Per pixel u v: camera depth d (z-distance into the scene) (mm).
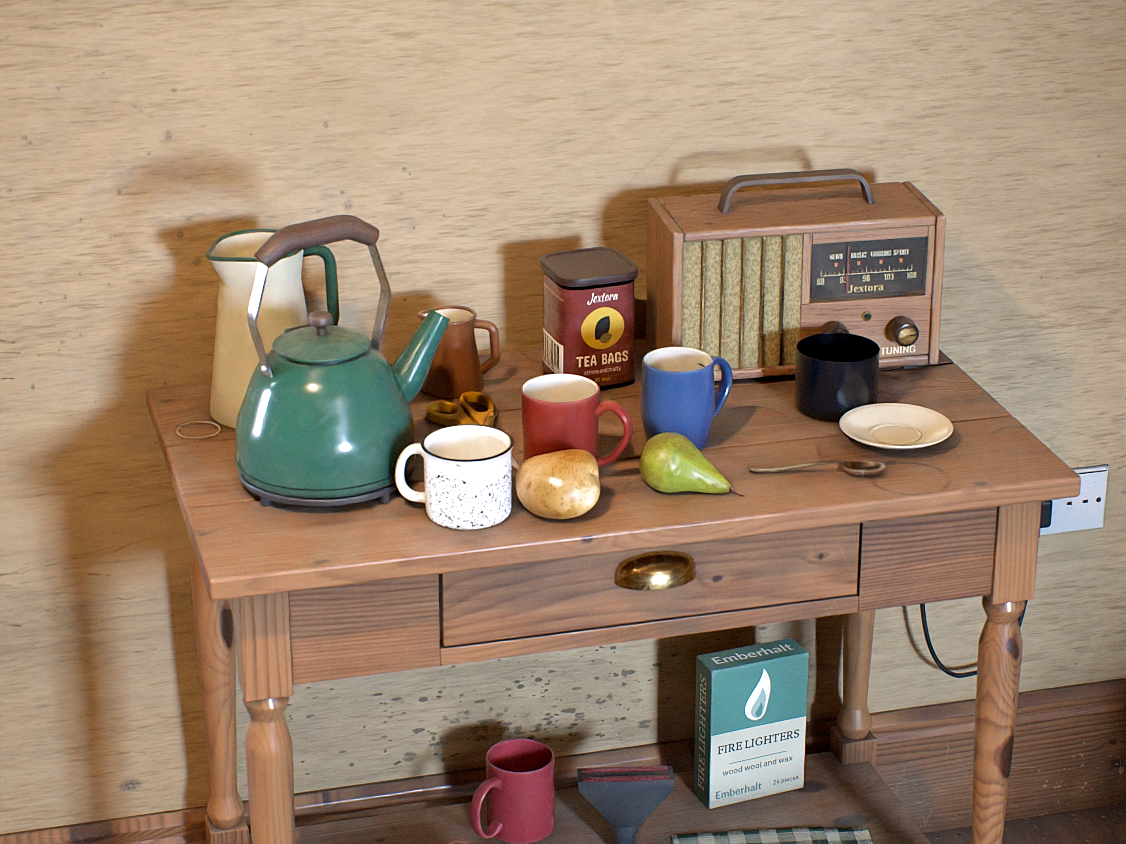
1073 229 3196
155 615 3071
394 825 3160
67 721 3093
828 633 3324
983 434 2805
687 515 2620
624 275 2876
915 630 3357
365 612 2581
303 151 2905
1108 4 3094
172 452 2769
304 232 2578
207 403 2892
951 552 2733
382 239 2968
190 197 2891
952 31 3055
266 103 2873
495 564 2564
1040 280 3211
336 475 2604
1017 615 2786
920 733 3399
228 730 3049
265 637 2558
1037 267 3203
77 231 2872
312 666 2588
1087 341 3261
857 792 3226
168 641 3088
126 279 2907
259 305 2579
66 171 2844
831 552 2692
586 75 2958
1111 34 3110
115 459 2984
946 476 2705
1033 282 3209
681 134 3015
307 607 2562
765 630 3298
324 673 2594
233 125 2873
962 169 3126
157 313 2932
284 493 2617
